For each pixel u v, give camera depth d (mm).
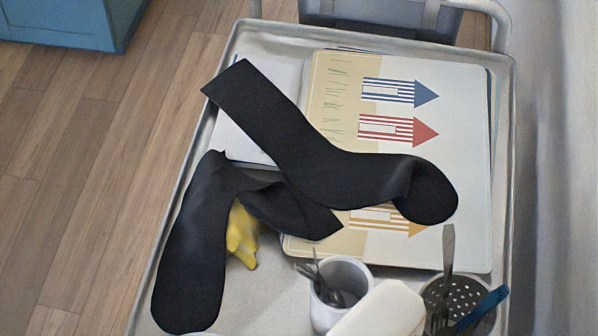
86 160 2188
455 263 1014
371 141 1143
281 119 1149
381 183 1091
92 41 2314
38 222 2053
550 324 1077
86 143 2227
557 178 1199
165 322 972
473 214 1063
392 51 1283
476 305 909
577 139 1101
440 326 941
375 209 1068
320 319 930
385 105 1187
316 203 1069
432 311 956
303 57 1272
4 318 1867
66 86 2370
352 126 1160
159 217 2069
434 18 1266
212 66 2422
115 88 2363
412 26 1296
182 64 2427
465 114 1177
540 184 1329
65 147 2217
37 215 2067
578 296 955
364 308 751
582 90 1110
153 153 2205
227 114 1156
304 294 1003
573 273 1002
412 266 1012
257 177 1120
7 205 2086
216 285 1007
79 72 2408
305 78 1243
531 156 1457
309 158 1119
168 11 2586
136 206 2091
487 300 854
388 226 1051
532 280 1261
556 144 1245
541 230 1258
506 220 1073
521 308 1309
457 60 1272
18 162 2181
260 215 1036
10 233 2028
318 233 1040
